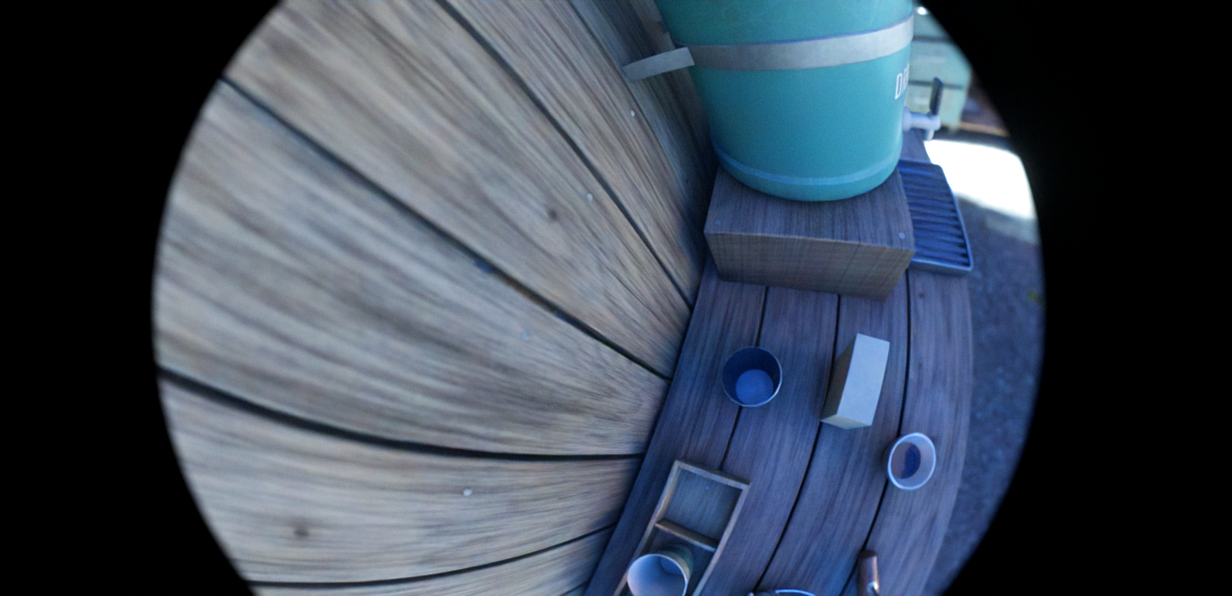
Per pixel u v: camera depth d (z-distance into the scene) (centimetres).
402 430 16.1
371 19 8.9
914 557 16.1
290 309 10.2
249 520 6.8
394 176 13.7
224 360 7.1
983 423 42.4
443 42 13.1
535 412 26.0
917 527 18.0
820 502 28.2
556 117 22.5
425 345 17.2
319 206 10.6
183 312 5.1
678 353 52.2
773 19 13.7
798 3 11.3
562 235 25.6
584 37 22.6
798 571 24.9
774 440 35.9
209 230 5.9
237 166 6.4
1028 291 38.3
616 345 36.3
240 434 7.5
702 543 30.9
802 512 29.0
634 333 38.2
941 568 31.3
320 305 11.6
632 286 36.1
